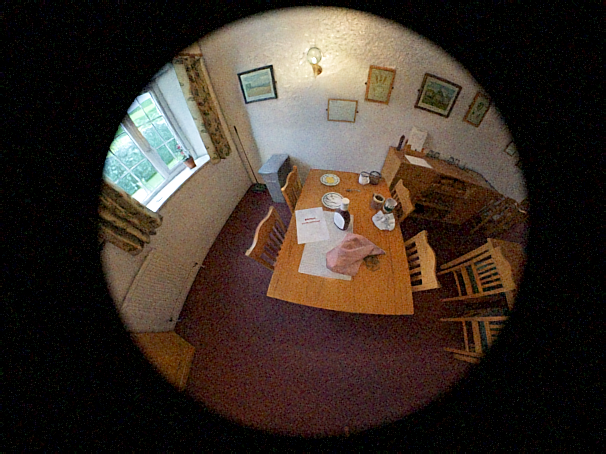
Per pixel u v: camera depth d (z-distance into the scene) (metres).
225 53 0.665
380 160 1.535
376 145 1.382
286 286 0.598
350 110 1.109
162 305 0.760
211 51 0.619
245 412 0.498
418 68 0.610
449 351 0.692
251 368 0.765
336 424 0.464
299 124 1.343
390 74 0.730
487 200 1.024
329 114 1.187
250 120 1.336
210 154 1.244
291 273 0.638
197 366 0.686
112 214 0.402
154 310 0.670
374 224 0.808
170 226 0.941
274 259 0.858
